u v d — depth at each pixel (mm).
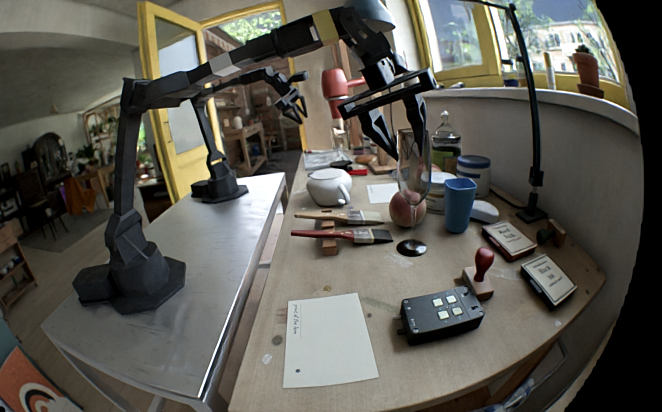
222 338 333
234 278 479
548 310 155
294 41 291
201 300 421
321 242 498
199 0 1972
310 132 2290
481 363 158
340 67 2066
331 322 293
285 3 1922
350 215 547
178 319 372
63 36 1147
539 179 318
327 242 465
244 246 602
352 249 452
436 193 489
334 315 304
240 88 5331
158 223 842
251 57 296
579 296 121
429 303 252
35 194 3423
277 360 247
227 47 4086
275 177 1184
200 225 770
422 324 225
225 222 764
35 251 2333
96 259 2062
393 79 317
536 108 292
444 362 184
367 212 564
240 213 818
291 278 402
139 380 237
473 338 195
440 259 358
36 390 279
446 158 611
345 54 1433
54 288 1506
